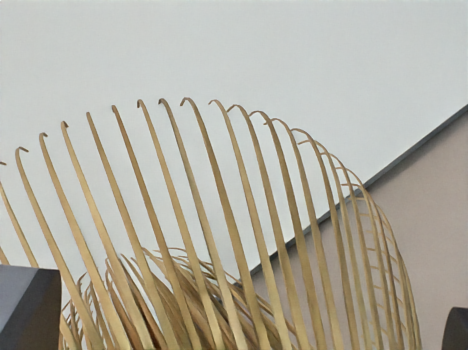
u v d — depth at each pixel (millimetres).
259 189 247
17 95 266
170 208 251
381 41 245
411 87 242
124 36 261
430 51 242
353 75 246
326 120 245
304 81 248
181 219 130
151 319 137
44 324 108
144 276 125
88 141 259
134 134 257
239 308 149
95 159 258
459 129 242
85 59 263
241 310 149
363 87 244
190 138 253
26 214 260
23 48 268
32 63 266
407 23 244
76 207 257
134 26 261
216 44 255
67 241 257
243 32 254
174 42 258
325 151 152
